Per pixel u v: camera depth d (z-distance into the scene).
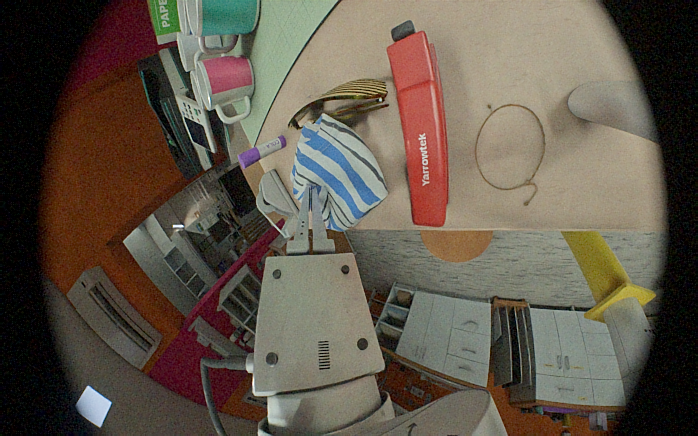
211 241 2.598
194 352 0.775
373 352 0.064
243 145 0.887
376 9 0.069
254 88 0.195
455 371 0.855
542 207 0.075
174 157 0.504
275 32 0.112
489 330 0.919
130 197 0.421
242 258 1.390
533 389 0.375
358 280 0.095
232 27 0.088
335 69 0.124
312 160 0.191
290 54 0.128
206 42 0.123
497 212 0.112
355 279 0.095
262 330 0.059
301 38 0.109
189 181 0.975
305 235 0.123
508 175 0.089
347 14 0.080
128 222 0.430
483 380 0.670
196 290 2.041
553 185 0.061
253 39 0.128
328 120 0.130
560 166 0.050
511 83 0.052
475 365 0.793
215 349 0.827
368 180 0.171
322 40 0.107
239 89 0.169
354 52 0.104
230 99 0.170
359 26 0.085
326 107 0.162
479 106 0.078
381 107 0.124
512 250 0.780
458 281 1.317
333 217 0.265
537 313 0.687
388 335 1.704
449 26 0.054
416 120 0.088
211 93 0.131
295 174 0.221
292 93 0.172
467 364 0.839
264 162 0.345
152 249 1.367
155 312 0.557
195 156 0.614
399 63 0.072
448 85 0.084
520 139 0.068
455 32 0.055
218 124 0.643
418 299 1.613
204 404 0.682
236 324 1.085
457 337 1.063
